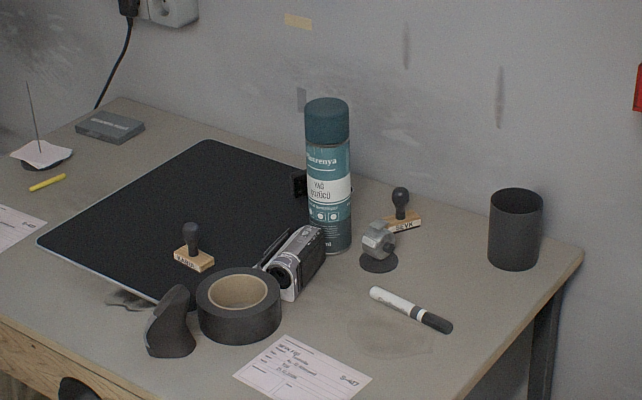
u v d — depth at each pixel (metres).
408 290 1.449
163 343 1.330
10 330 1.505
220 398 1.270
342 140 1.439
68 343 1.375
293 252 1.434
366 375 1.295
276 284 1.392
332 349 1.344
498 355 1.342
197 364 1.328
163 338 1.327
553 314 1.554
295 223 1.605
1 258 1.559
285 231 1.508
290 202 1.660
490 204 1.460
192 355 1.344
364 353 1.334
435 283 1.461
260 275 1.411
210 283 1.400
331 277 1.484
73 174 1.777
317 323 1.392
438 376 1.290
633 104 1.274
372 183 1.712
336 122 1.418
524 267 1.475
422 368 1.305
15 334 1.501
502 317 1.388
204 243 1.565
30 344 1.485
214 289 1.400
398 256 1.523
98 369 1.342
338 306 1.423
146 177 1.749
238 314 1.337
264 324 1.355
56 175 1.776
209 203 1.667
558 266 1.486
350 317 1.401
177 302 1.298
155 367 1.326
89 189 1.730
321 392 1.271
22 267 1.536
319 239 1.477
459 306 1.413
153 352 1.335
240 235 1.581
